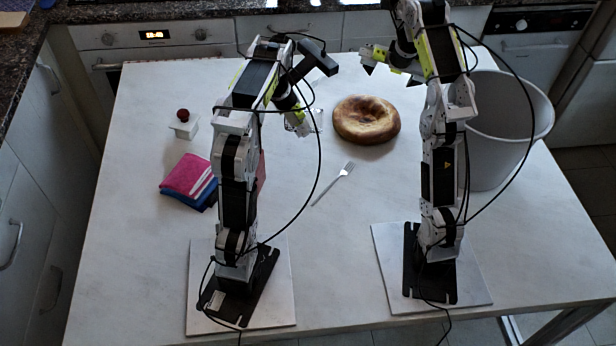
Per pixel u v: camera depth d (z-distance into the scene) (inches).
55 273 61.30
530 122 48.07
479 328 72.26
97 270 42.96
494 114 51.74
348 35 71.62
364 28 70.96
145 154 52.31
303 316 40.66
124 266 43.30
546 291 42.79
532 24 73.47
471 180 48.30
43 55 62.79
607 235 84.01
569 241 46.36
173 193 47.64
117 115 56.23
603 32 75.36
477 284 42.54
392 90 60.58
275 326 39.57
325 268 43.73
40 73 61.49
